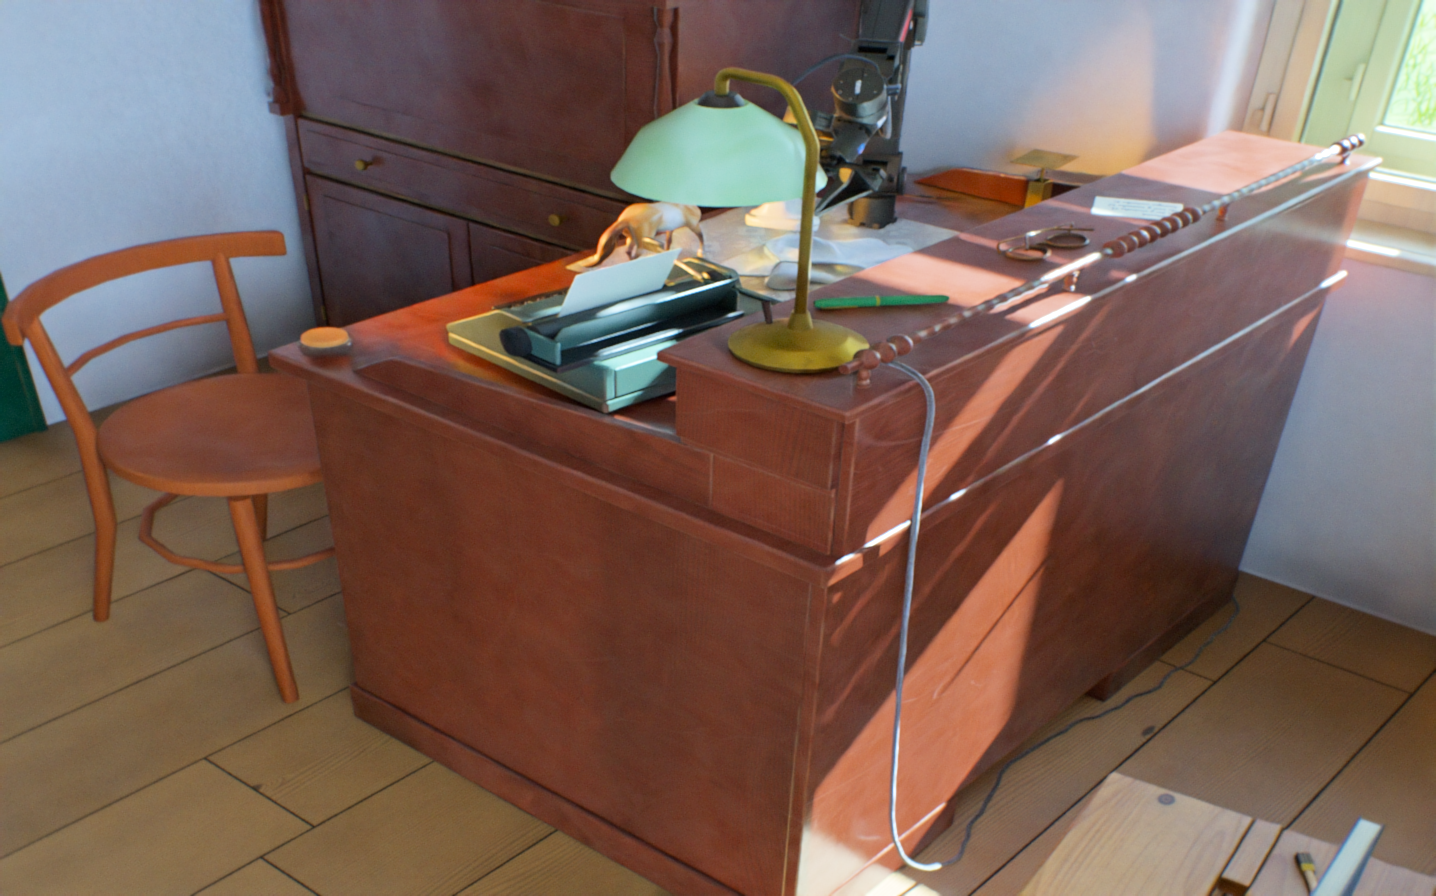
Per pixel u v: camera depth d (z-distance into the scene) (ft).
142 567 8.768
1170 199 6.364
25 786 7.074
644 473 5.293
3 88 9.075
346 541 6.788
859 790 5.985
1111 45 7.884
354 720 7.565
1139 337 5.868
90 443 7.406
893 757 5.829
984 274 5.533
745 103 4.594
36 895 6.461
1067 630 6.908
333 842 6.791
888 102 6.442
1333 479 8.358
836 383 4.671
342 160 9.862
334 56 9.385
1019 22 8.132
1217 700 7.878
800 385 4.652
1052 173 8.465
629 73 8.007
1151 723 7.693
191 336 10.858
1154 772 7.353
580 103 8.314
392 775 7.203
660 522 5.238
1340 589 8.679
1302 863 4.942
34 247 9.681
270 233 7.769
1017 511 5.851
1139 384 6.093
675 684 5.787
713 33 7.845
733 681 5.552
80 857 6.669
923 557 5.421
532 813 6.951
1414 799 7.221
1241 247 6.216
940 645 5.906
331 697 7.725
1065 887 4.853
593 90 8.206
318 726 7.516
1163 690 7.944
